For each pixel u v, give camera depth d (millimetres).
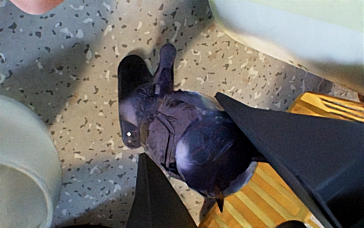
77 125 205
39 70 183
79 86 197
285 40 168
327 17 139
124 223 250
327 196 85
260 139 113
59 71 188
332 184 84
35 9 150
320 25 143
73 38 185
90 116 207
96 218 237
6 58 173
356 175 85
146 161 152
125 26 196
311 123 102
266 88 266
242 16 187
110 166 226
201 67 231
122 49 201
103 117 211
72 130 205
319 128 99
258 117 121
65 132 203
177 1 205
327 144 92
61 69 188
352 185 86
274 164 124
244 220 245
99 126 212
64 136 204
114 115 214
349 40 133
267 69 259
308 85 287
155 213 124
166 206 136
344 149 87
